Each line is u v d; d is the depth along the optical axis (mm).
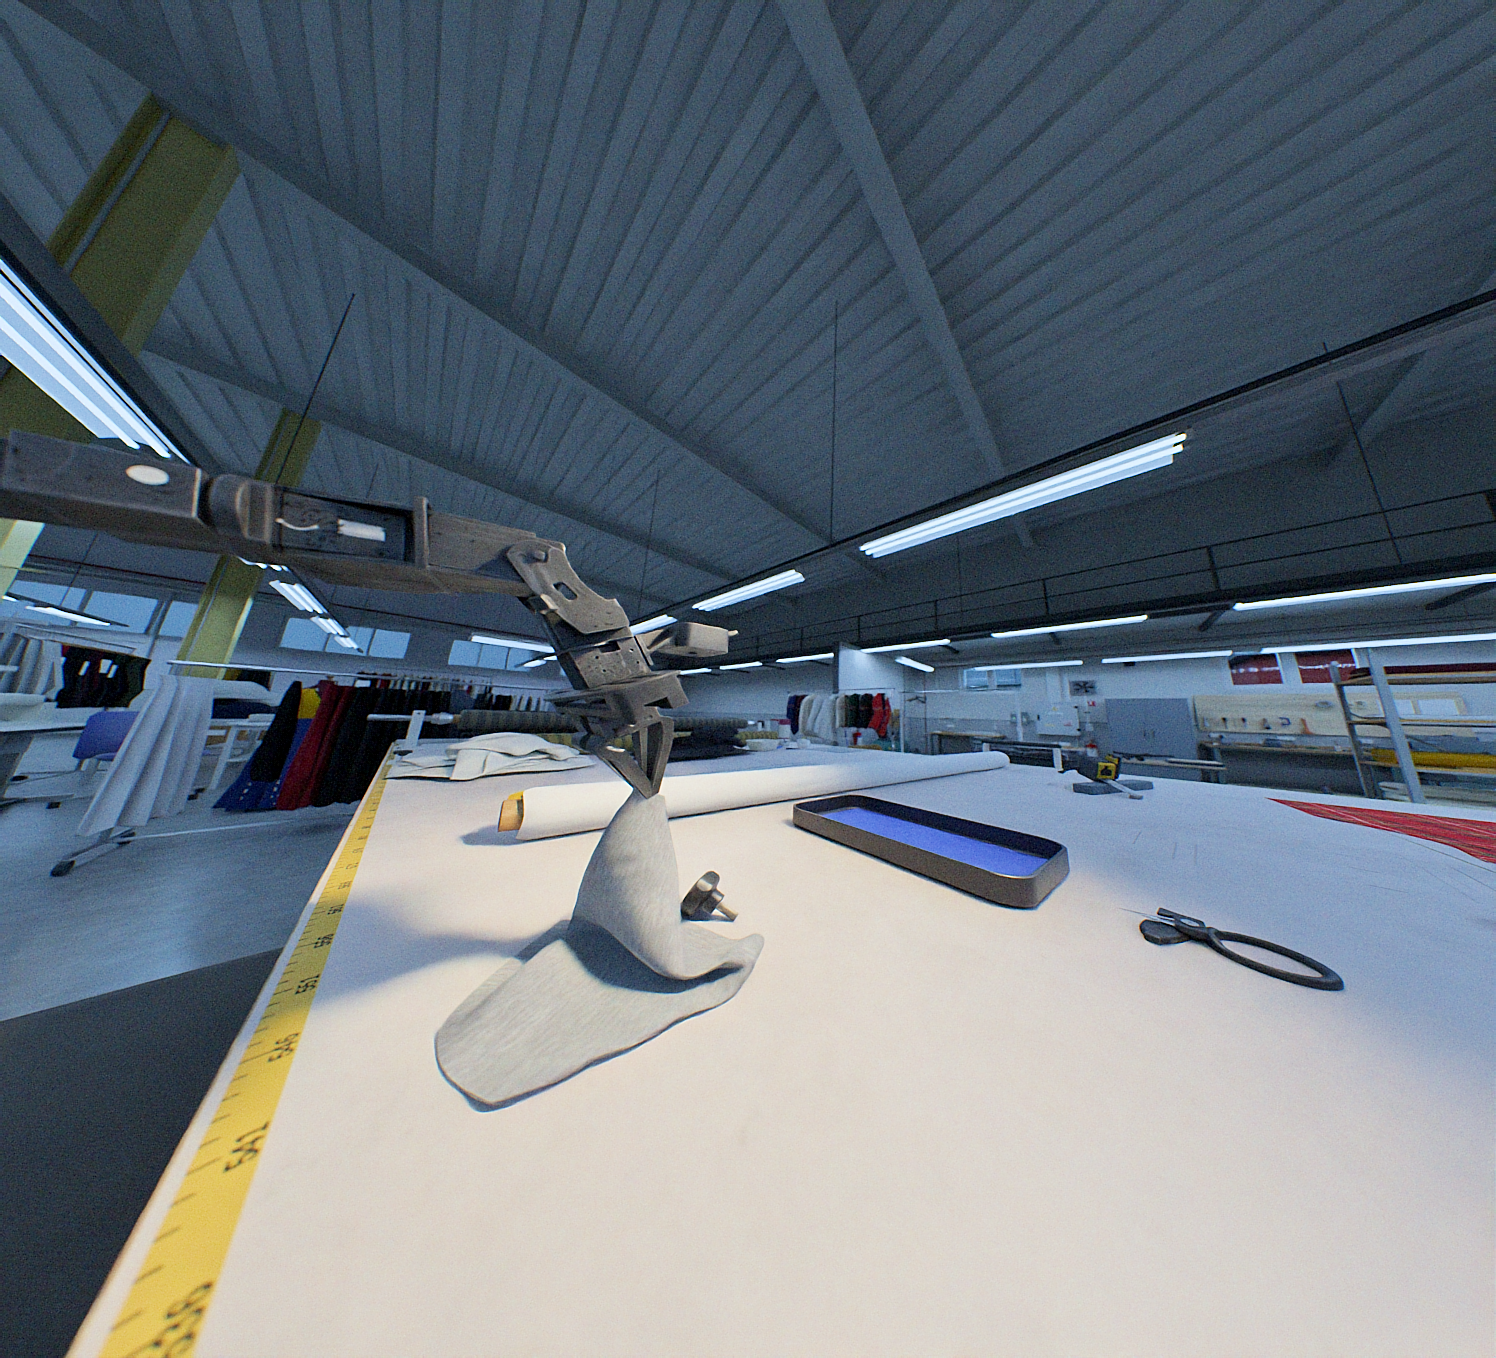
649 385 4397
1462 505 4221
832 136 2471
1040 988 207
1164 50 2115
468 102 2376
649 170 2655
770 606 12688
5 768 2538
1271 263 3052
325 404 4786
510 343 3617
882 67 2203
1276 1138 134
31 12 1945
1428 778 3113
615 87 2308
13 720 2466
